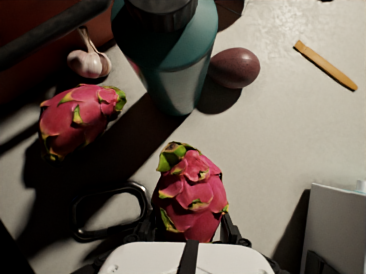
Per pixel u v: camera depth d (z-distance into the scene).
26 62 0.250
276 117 0.311
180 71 0.132
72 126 0.230
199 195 0.160
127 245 0.122
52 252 0.275
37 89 0.301
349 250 0.207
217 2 0.331
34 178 0.286
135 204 0.287
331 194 0.249
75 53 0.262
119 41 0.126
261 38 0.326
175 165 0.163
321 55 0.326
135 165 0.293
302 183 0.300
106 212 0.284
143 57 0.124
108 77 0.308
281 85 0.317
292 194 0.297
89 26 0.261
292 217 0.293
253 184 0.297
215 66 0.270
